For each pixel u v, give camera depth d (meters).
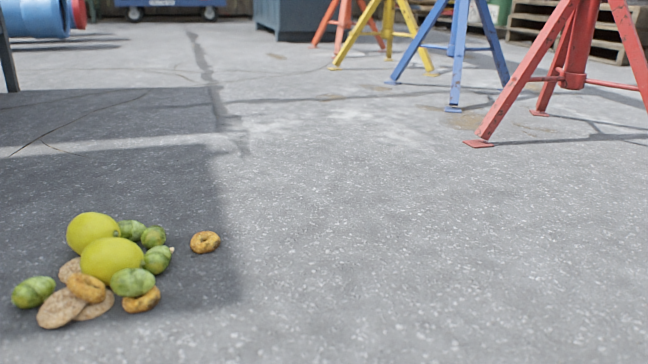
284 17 3.486
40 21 2.885
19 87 1.878
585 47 1.278
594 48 3.534
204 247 0.758
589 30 1.259
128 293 0.609
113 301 0.639
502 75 2.006
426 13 5.466
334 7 3.122
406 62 2.073
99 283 0.630
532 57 1.256
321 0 3.516
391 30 2.472
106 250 0.645
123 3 4.908
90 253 0.645
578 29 1.270
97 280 0.633
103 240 0.662
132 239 0.780
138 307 0.617
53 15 2.884
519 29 3.783
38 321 0.595
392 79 2.146
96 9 5.174
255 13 4.448
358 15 6.484
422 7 5.421
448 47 1.893
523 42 3.961
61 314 0.584
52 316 0.585
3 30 1.753
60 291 0.624
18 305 0.601
